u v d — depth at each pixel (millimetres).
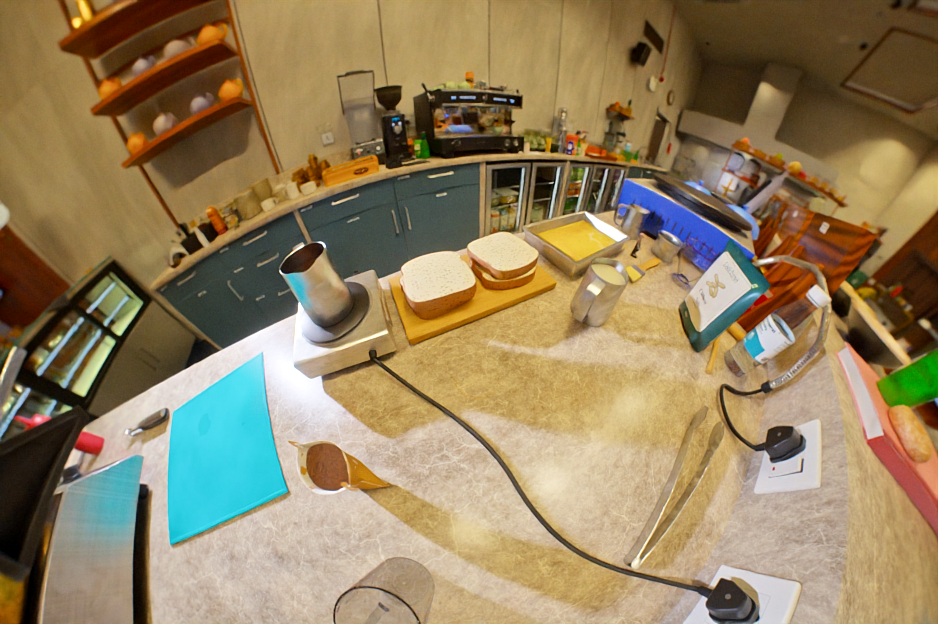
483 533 142
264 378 251
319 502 150
